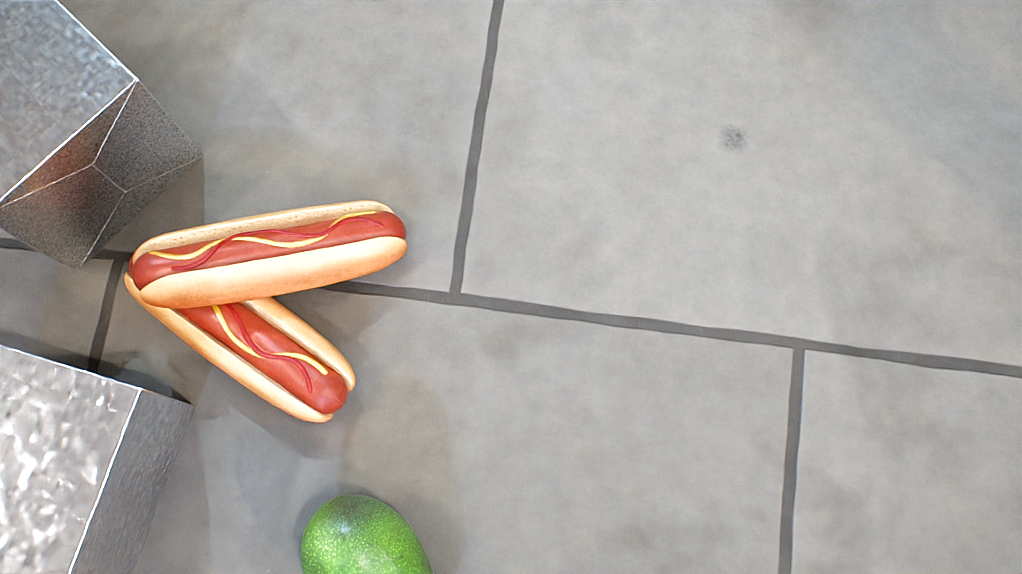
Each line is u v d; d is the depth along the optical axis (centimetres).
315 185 56.5
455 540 51.4
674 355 53.6
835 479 51.7
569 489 51.9
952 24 58.1
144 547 51.7
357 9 59.3
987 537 50.8
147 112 49.9
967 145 56.2
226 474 52.5
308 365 51.0
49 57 47.8
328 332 54.3
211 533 51.8
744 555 50.9
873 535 51.0
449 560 51.2
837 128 56.6
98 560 45.1
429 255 55.3
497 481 52.1
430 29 58.8
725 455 52.2
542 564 51.0
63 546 42.0
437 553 51.3
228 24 59.2
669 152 56.5
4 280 55.5
